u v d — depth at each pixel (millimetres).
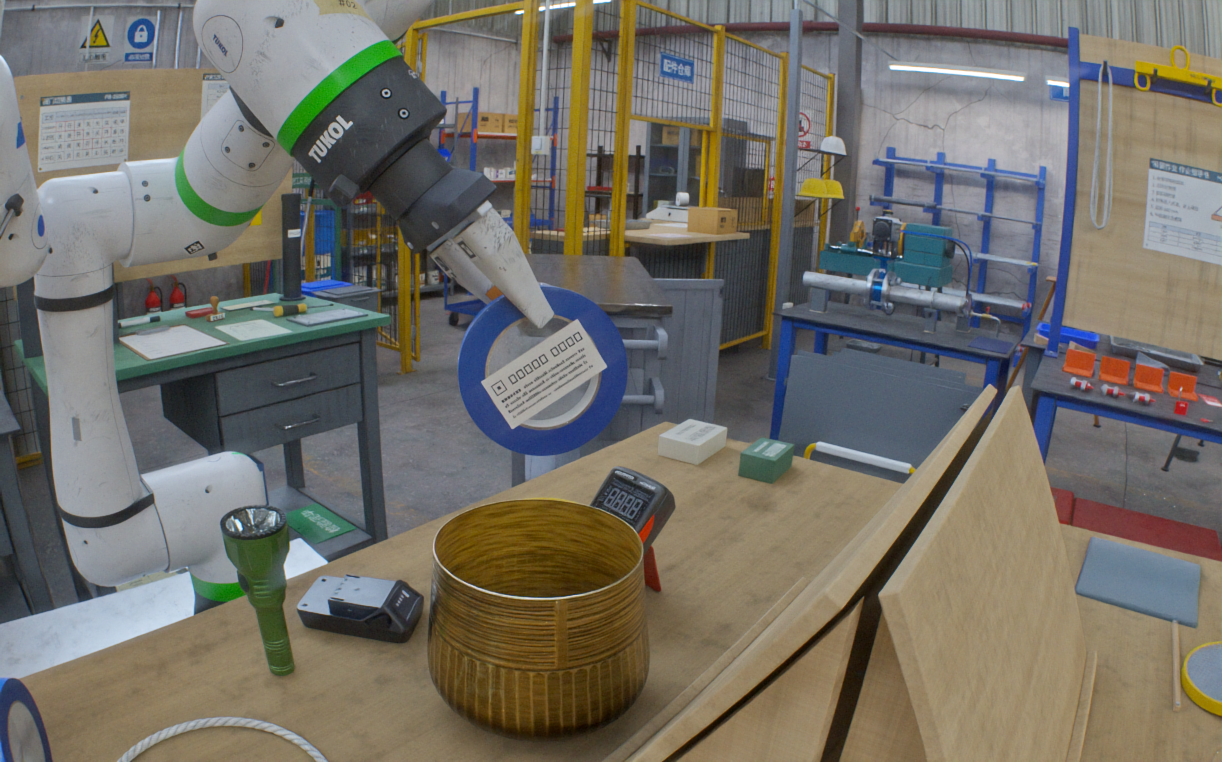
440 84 6991
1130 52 1840
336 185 438
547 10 3353
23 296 1399
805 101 6699
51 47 3825
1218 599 740
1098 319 2111
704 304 2779
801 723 361
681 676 695
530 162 3652
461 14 3727
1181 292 1905
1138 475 3229
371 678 654
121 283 4353
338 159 441
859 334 2763
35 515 2271
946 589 363
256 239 2175
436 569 578
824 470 1225
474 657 550
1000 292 5946
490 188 439
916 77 6000
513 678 543
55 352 664
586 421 540
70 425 691
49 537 2144
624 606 572
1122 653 670
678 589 857
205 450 3120
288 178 2221
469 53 7186
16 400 2617
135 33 4372
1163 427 1604
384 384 4281
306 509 2288
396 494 2878
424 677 667
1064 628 583
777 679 366
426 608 785
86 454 705
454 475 3099
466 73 7222
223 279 5582
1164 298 1948
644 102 7758
